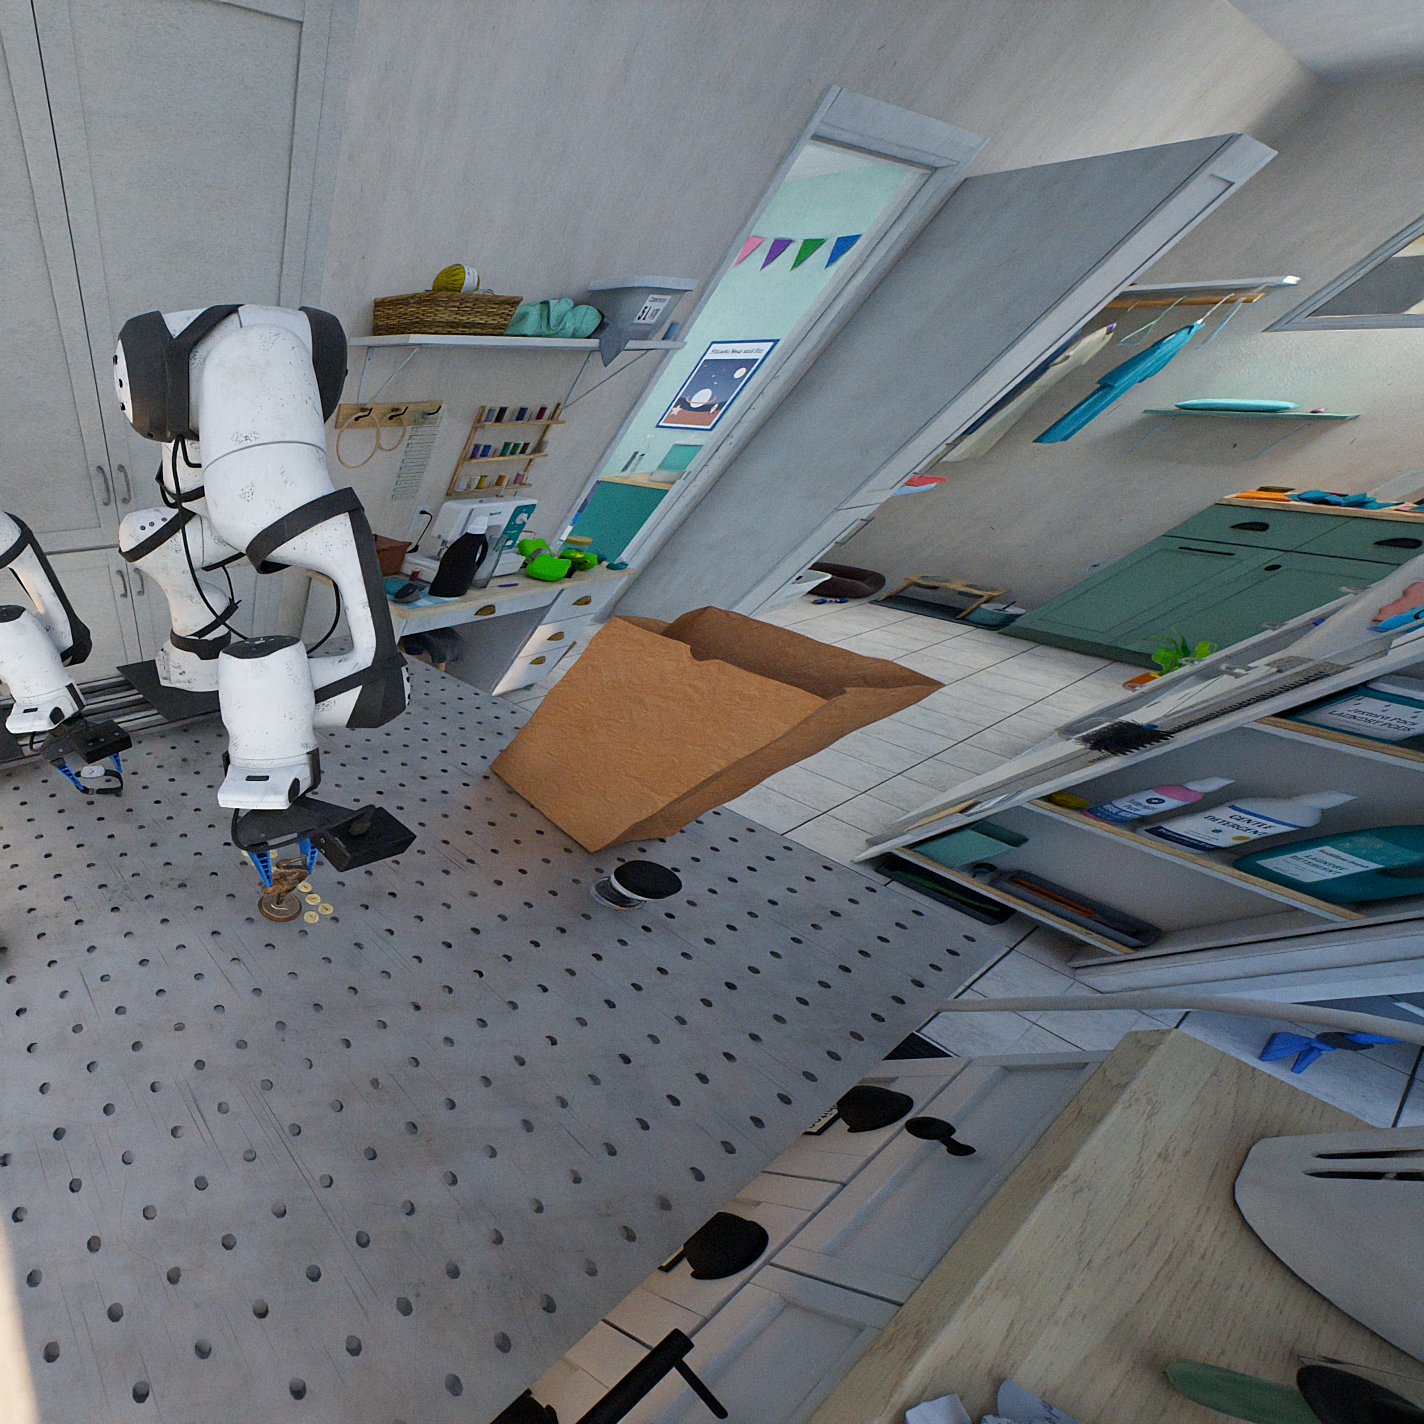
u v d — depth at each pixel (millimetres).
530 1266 385
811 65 1250
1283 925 1086
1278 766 1063
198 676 962
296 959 584
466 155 1126
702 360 3648
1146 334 2439
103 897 653
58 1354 357
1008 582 3154
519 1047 509
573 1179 434
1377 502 2136
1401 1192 305
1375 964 980
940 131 1508
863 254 1833
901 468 2157
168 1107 467
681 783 571
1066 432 2634
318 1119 460
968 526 3185
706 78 1187
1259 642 1658
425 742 924
